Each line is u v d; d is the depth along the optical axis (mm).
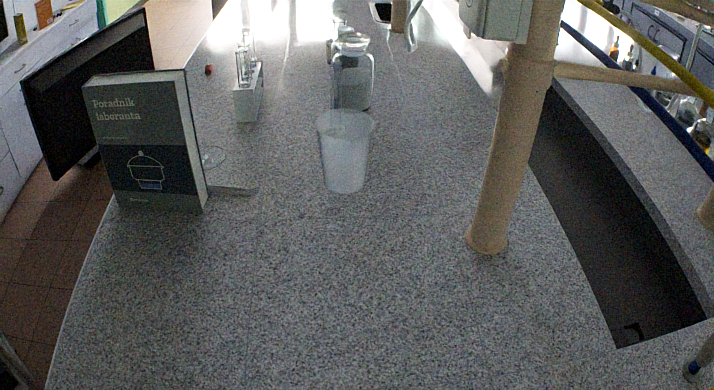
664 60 537
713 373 453
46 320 1461
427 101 1030
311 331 561
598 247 813
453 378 508
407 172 820
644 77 506
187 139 643
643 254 793
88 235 1861
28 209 1976
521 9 415
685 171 863
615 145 927
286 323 569
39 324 1439
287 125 935
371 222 719
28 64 2025
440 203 757
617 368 496
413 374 514
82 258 1748
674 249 695
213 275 625
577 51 1404
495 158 578
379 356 534
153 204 718
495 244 664
